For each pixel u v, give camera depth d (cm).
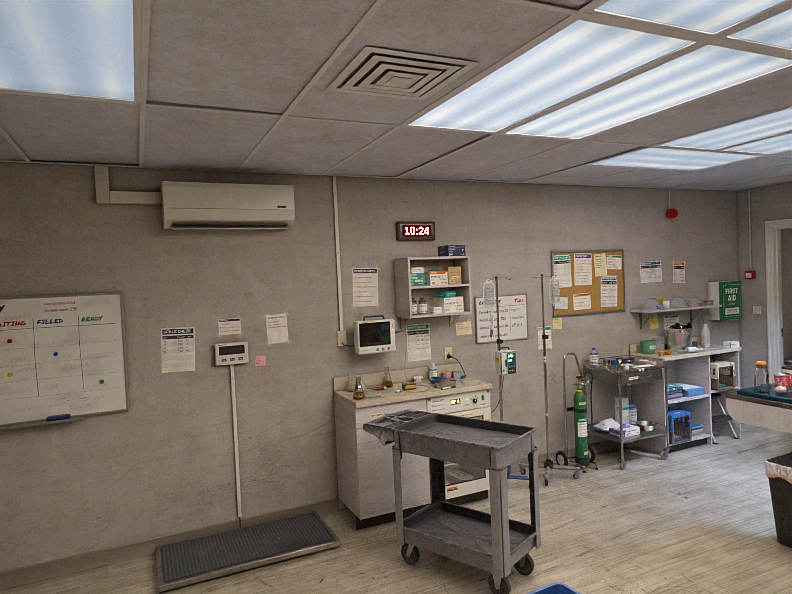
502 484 293.9
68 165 352.4
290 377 412.9
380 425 347.0
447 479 416.4
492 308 486.1
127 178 366.2
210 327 388.9
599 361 539.6
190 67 209.3
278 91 238.3
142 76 212.4
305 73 218.7
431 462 369.5
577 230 526.2
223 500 394.1
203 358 387.2
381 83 225.6
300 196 414.5
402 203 449.6
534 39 194.1
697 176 512.6
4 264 339.1
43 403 347.0
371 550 364.5
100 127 280.4
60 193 350.7
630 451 539.4
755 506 407.5
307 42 190.5
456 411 418.8
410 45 195.5
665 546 354.2
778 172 512.4
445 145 350.5
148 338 372.5
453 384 427.1
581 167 440.7
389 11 170.2
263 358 404.4
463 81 233.8
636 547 354.2
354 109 265.2
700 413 557.6
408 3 165.8
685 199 586.5
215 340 390.4
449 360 469.1
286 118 275.0
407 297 427.6
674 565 331.5
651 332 568.3
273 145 327.2
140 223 369.7
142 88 225.0
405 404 401.0
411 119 284.2
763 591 302.6
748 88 262.3
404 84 226.5
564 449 522.2
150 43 187.8
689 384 566.8
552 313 514.9
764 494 427.9
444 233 466.2
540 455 510.3
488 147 357.0
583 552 350.5
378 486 392.9
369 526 398.9
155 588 331.3
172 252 378.1
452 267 447.9
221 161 363.8
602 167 444.9
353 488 396.7
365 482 388.7
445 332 467.7
